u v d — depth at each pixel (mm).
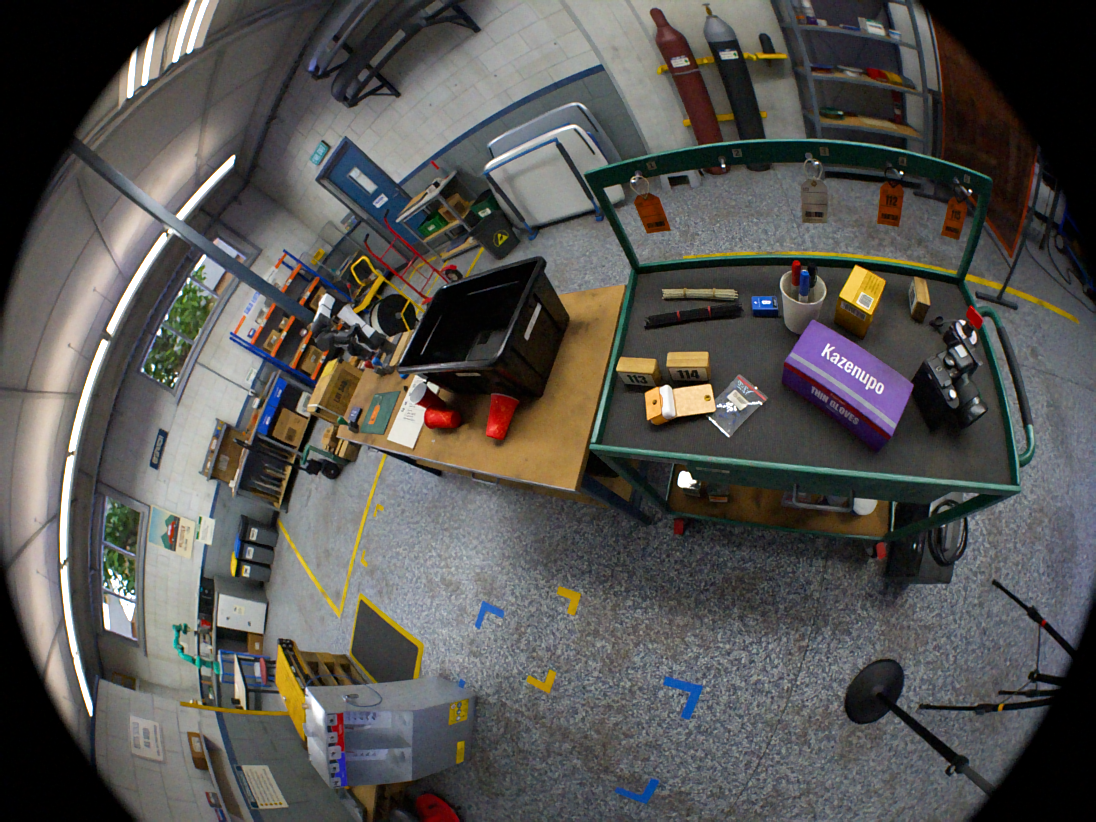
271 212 3128
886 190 236
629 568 1296
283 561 3308
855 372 347
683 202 1978
